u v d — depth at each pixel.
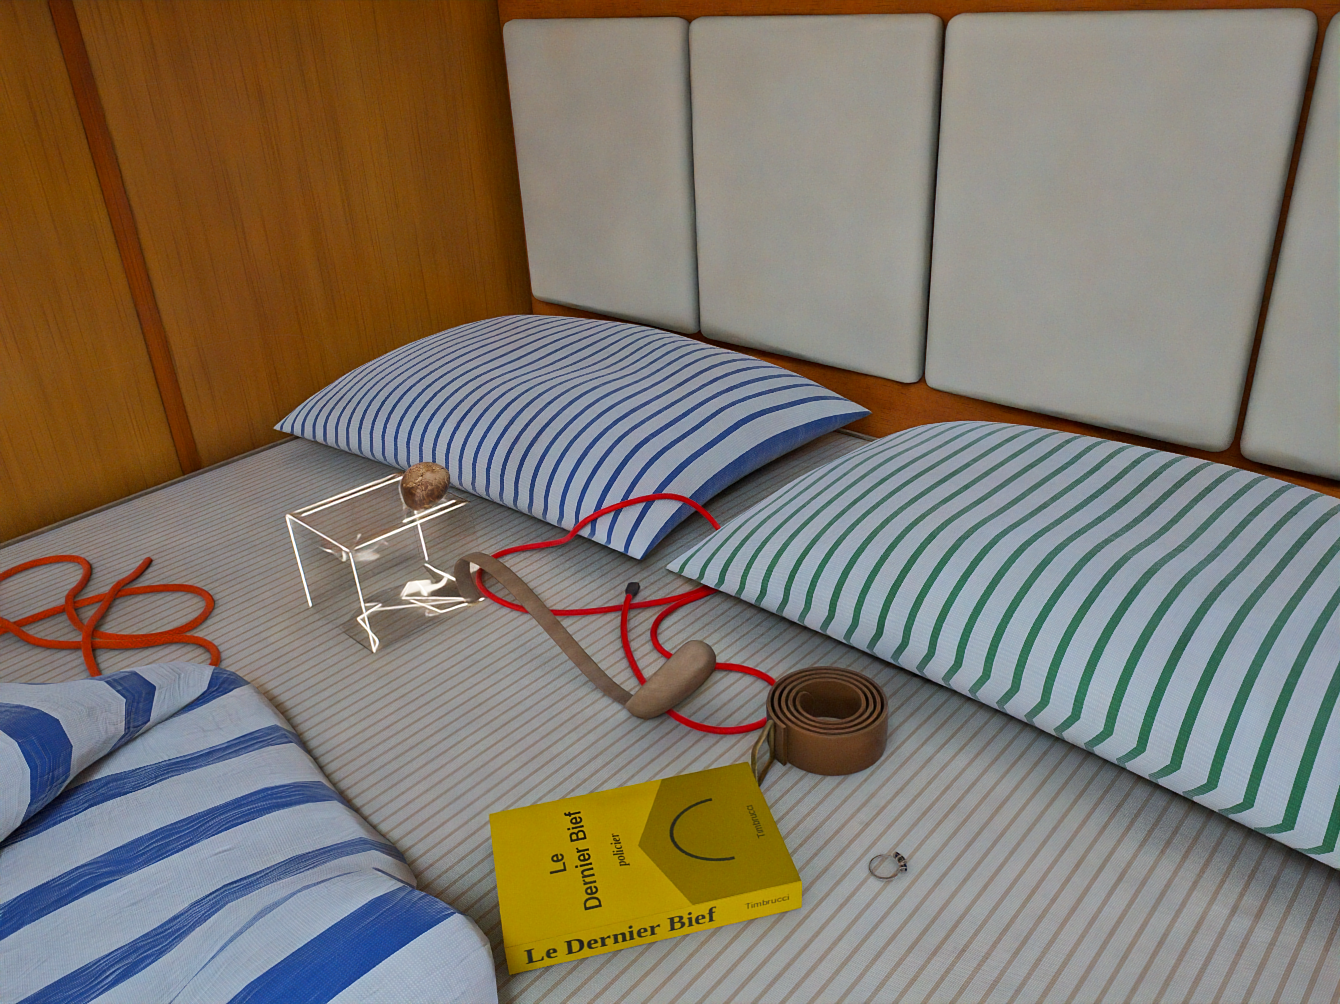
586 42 1.354
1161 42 0.919
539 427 1.081
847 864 0.679
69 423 1.209
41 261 1.143
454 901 0.673
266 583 1.037
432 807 0.749
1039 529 0.798
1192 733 0.652
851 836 0.699
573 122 1.421
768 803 0.730
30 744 0.656
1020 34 0.995
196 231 1.258
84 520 1.212
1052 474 0.880
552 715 0.832
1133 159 0.970
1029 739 0.774
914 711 0.809
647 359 1.201
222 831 0.663
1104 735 0.690
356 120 1.372
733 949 0.627
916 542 0.808
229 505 1.204
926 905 0.647
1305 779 0.613
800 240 1.247
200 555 1.098
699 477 1.038
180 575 1.061
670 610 0.950
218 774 0.713
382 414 1.197
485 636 0.938
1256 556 0.761
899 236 1.159
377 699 0.866
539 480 1.044
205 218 1.261
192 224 1.252
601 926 0.619
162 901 0.614
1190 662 0.673
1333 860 0.603
